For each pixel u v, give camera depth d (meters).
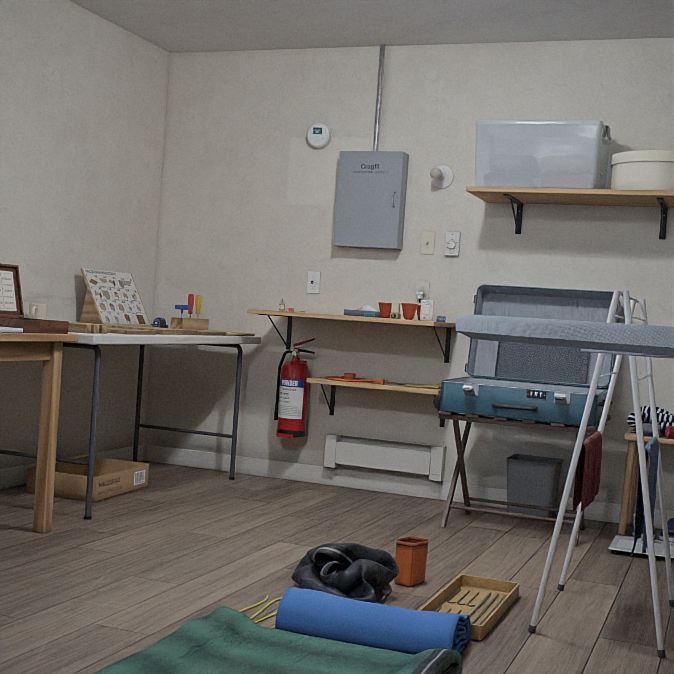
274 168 5.408
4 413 4.554
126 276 5.276
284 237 5.386
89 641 2.615
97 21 4.989
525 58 4.937
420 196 5.121
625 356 4.763
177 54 5.621
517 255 4.946
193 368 5.574
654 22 4.487
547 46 4.900
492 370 4.863
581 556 4.004
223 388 5.509
